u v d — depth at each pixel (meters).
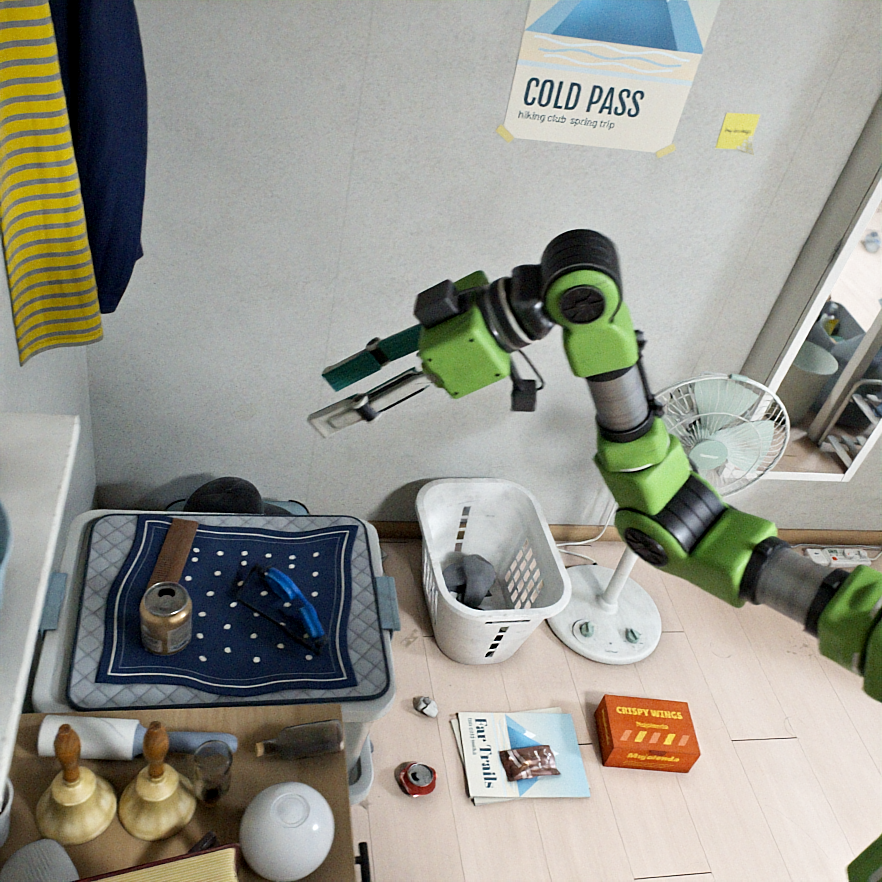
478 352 0.756
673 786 2.087
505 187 1.854
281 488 2.324
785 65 1.773
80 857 0.946
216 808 1.013
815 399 2.241
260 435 2.194
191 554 1.356
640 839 1.972
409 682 2.161
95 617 1.241
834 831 2.080
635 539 0.927
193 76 1.610
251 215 1.806
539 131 1.782
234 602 1.304
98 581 1.287
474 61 1.671
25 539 0.647
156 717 1.081
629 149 1.839
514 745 2.073
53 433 0.733
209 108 1.652
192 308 1.927
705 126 1.833
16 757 1.012
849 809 2.133
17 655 0.577
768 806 2.096
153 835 0.970
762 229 2.023
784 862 1.997
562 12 1.635
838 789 2.169
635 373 0.814
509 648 2.196
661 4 1.653
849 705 2.373
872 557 2.848
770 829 2.052
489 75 1.693
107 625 1.233
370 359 0.872
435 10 1.600
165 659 1.212
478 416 2.265
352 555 1.418
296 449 2.243
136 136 1.355
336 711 1.135
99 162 1.334
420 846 1.864
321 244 1.874
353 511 2.424
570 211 1.915
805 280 2.061
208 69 1.606
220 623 1.272
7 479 0.686
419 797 1.945
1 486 0.680
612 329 0.753
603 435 0.859
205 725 1.086
